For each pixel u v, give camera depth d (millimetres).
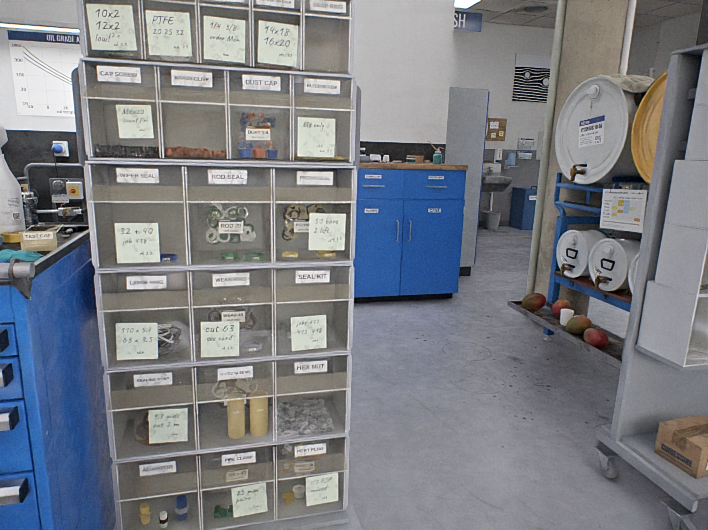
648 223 1715
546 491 1856
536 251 3674
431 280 4133
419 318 3739
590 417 2392
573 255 3044
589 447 2145
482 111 4712
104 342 1167
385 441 2146
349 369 1338
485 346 3234
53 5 3607
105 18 1072
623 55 3163
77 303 1155
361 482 1877
